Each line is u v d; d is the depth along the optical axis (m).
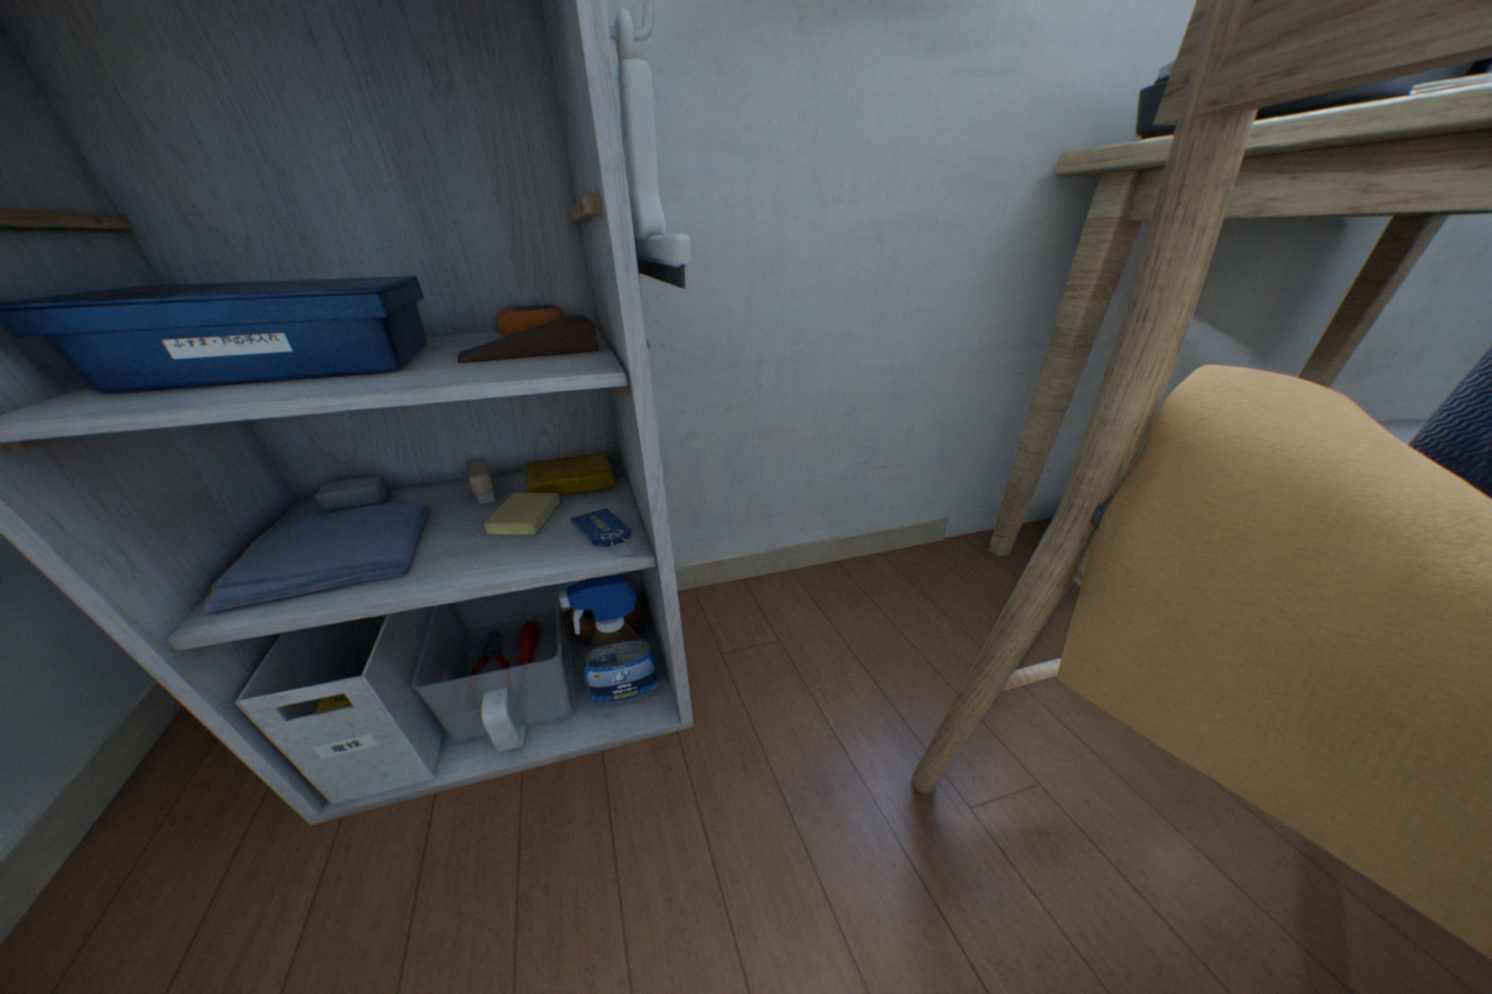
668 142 0.556
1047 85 0.633
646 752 0.625
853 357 0.762
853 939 0.456
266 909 0.485
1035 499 1.061
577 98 0.351
